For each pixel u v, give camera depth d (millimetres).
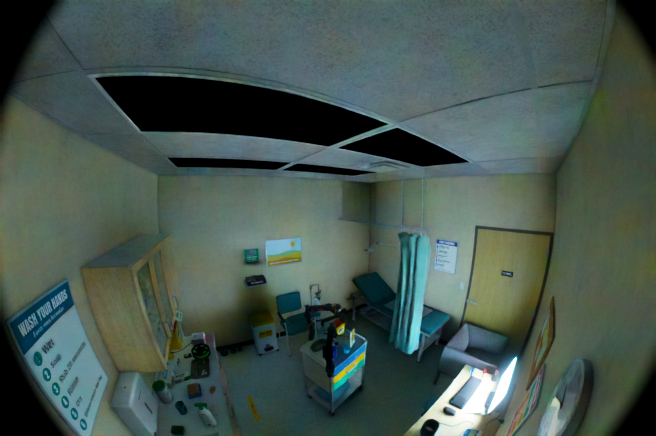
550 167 1304
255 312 2857
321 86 576
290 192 3149
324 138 1147
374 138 1135
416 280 2161
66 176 388
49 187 280
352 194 3892
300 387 2007
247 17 261
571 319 420
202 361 1359
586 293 344
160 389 767
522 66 312
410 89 569
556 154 910
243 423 1315
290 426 1390
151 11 157
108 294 559
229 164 1808
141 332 650
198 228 2355
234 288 2666
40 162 213
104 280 552
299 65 456
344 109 747
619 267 171
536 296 1624
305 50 394
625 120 124
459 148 1214
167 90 434
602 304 212
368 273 4280
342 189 3542
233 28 282
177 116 629
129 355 577
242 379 1996
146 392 557
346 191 3803
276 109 722
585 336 248
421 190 3148
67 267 370
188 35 261
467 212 2505
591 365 149
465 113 681
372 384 2067
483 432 694
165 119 626
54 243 305
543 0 112
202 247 2392
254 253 2843
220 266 2546
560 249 1033
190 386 989
